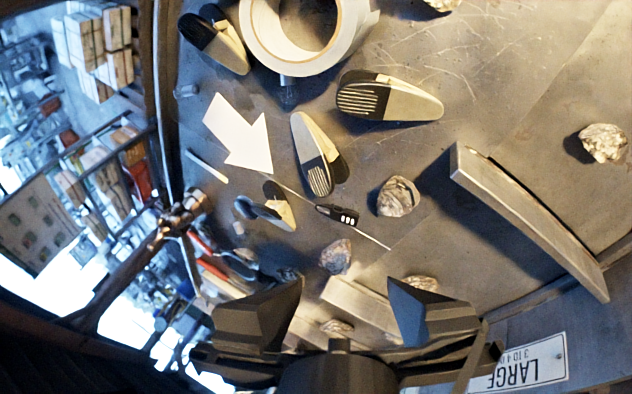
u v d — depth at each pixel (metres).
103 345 2.313
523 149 0.211
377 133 0.264
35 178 1.219
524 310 0.325
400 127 0.248
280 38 0.222
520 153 0.216
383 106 0.207
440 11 0.162
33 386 0.790
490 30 0.152
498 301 0.365
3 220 1.006
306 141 0.280
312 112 0.281
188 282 5.028
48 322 1.316
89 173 1.438
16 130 3.478
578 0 0.096
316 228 0.412
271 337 0.137
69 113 2.899
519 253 0.288
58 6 1.465
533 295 0.308
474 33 0.160
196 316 6.949
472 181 0.193
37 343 1.180
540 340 0.259
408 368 0.107
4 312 0.839
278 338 0.146
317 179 0.282
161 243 2.958
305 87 0.263
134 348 3.884
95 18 0.994
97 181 1.629
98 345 2.195
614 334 0.150
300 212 0.403
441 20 0.166
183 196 0.551
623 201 0.168
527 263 0.291
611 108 0.134
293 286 0.175
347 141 0.286
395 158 0.274
